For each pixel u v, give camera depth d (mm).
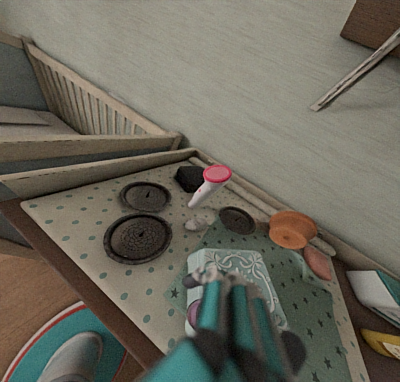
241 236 326
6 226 351
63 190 245
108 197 261
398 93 246
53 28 601
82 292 170
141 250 210
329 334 234
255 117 382
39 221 191
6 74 756
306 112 322
